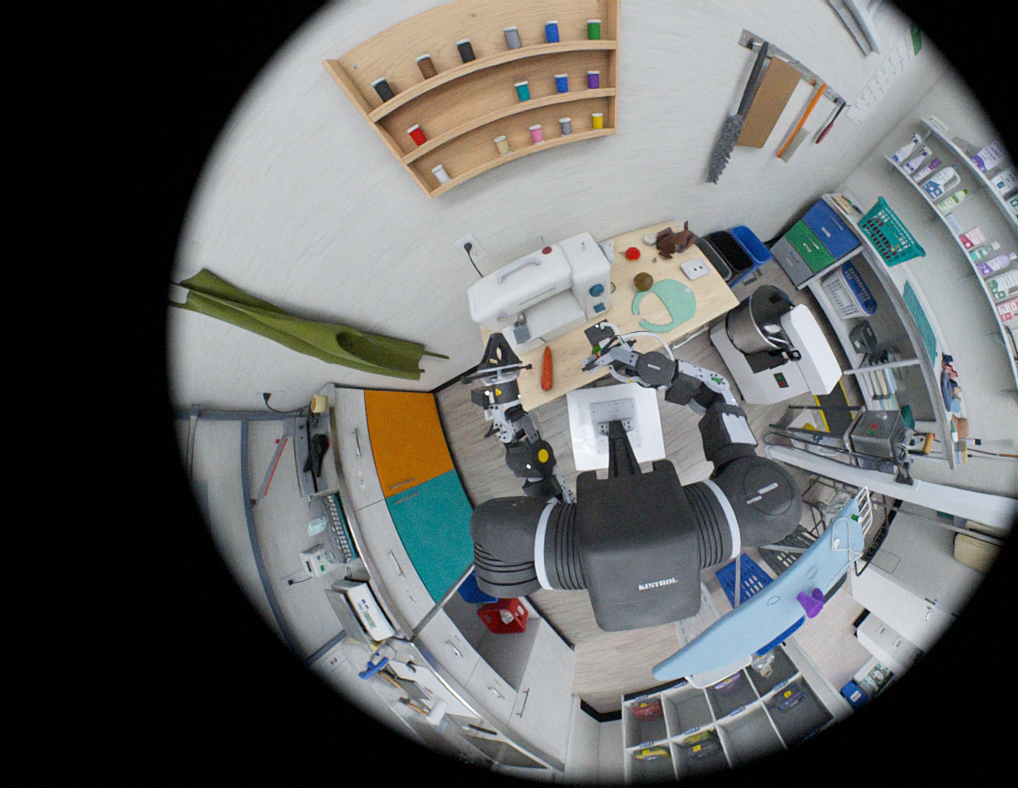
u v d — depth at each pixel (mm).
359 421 552
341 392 503
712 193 723
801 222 1184
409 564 381
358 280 311
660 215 766
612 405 844
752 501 128
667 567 90
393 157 174
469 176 285
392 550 361
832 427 1164
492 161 284
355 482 395
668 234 700
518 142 293
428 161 224
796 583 257
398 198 246
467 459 1161
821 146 487
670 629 694
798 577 265
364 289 344
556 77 184
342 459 387
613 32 123
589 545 101
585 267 418
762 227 1290
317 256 181
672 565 91
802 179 760
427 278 483
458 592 644
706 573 881
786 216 1241
